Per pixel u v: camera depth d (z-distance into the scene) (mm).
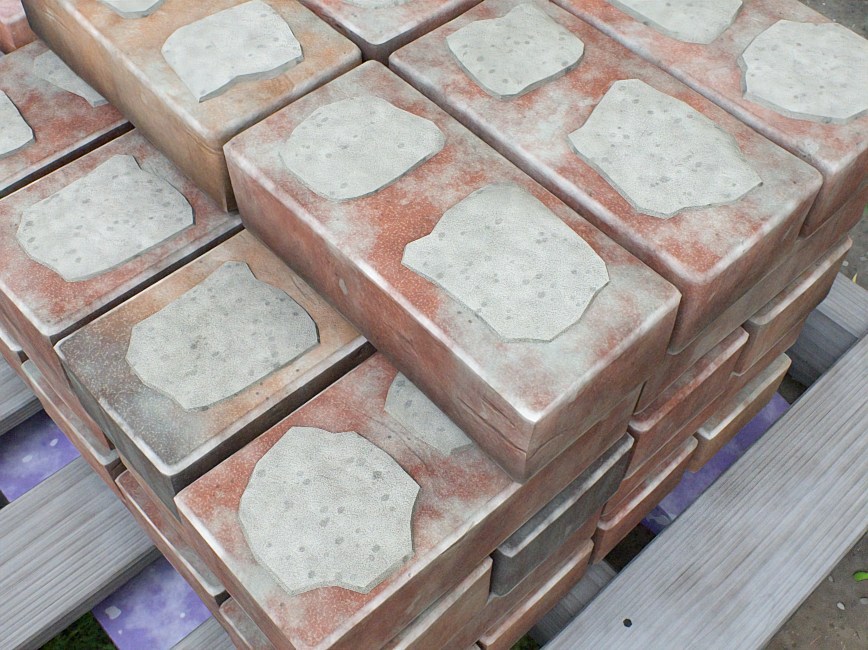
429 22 564
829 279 657
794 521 735
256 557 439
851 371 814
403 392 487
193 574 575
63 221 547
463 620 538
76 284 526
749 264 488
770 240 488
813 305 672
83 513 729
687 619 690
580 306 438
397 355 478
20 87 616
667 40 553
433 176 487
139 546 714
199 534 454
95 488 740
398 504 452
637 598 699
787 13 568
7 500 824
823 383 807
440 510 455
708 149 497
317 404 488
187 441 473
